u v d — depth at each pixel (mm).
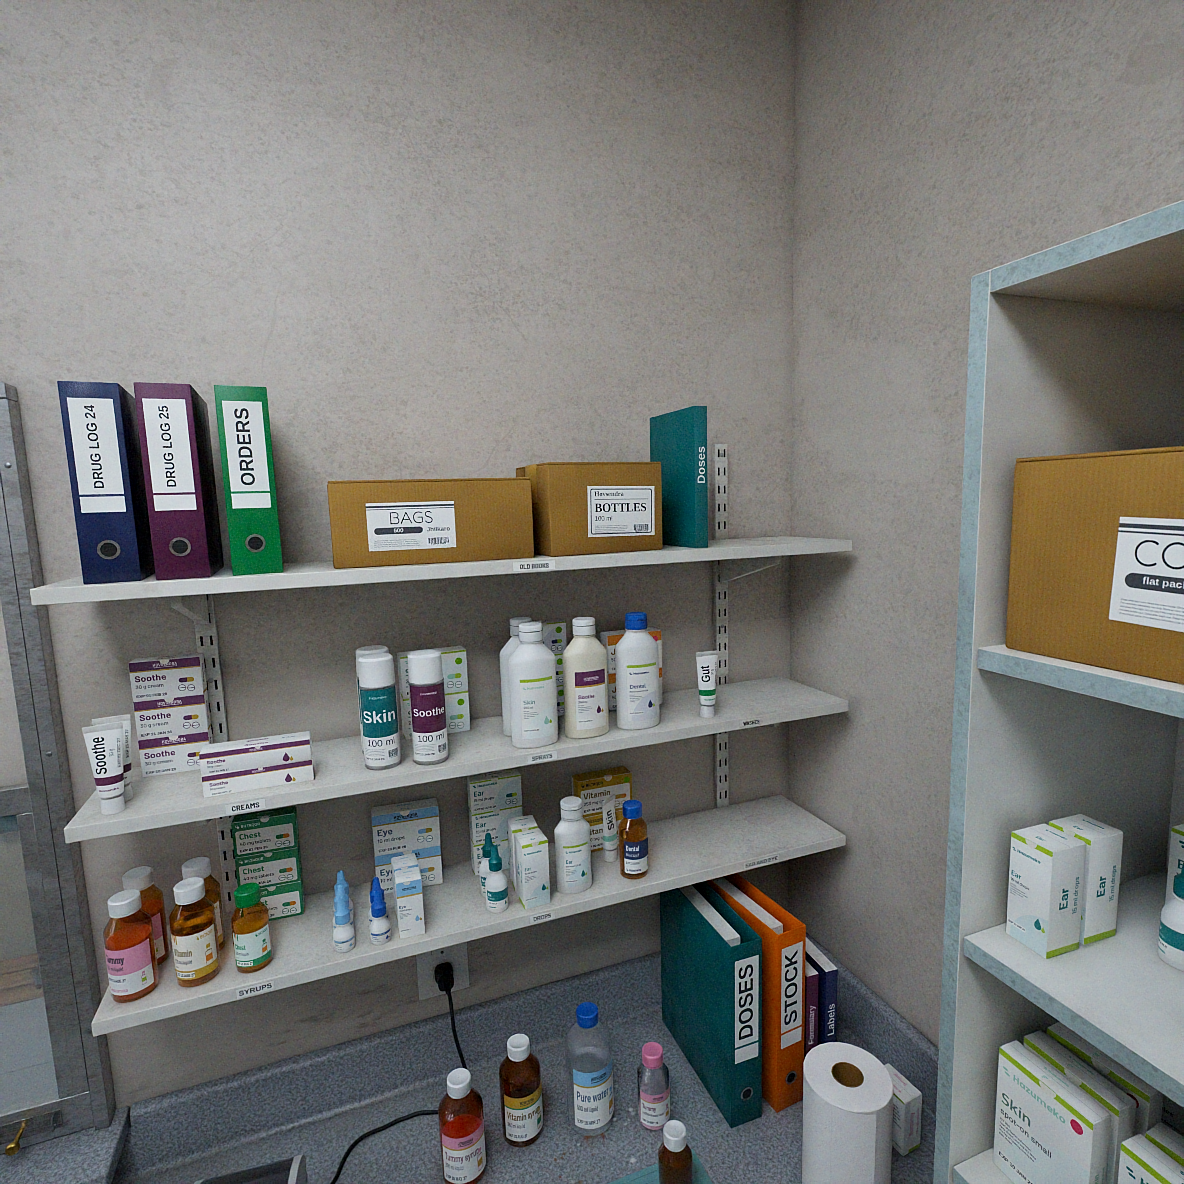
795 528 1298
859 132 1076
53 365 876
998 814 628
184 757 924
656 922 1304
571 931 1240
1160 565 471
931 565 1010
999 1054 647
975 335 567
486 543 922
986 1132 675
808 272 1210
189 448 781
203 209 914
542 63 1049
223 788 845
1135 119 721
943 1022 654
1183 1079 471
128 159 879
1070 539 528
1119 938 620
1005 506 586
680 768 1284
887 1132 853
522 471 1030
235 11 902
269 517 824
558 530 952
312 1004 1088
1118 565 496
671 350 1180
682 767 1285
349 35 952
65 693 921
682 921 1154
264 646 1003
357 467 1020
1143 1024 520
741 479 1259
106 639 931
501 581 1119
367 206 985
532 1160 1006
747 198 1198
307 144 949
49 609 904
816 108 1161
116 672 940
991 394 566
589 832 1040
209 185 914
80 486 752
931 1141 1017
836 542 1106
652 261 1149
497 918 978
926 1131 1033
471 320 1055
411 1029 1134
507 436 1095
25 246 852
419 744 919
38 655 877
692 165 1155
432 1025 1144
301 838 1053
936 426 983
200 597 912
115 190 878
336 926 917
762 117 1191
